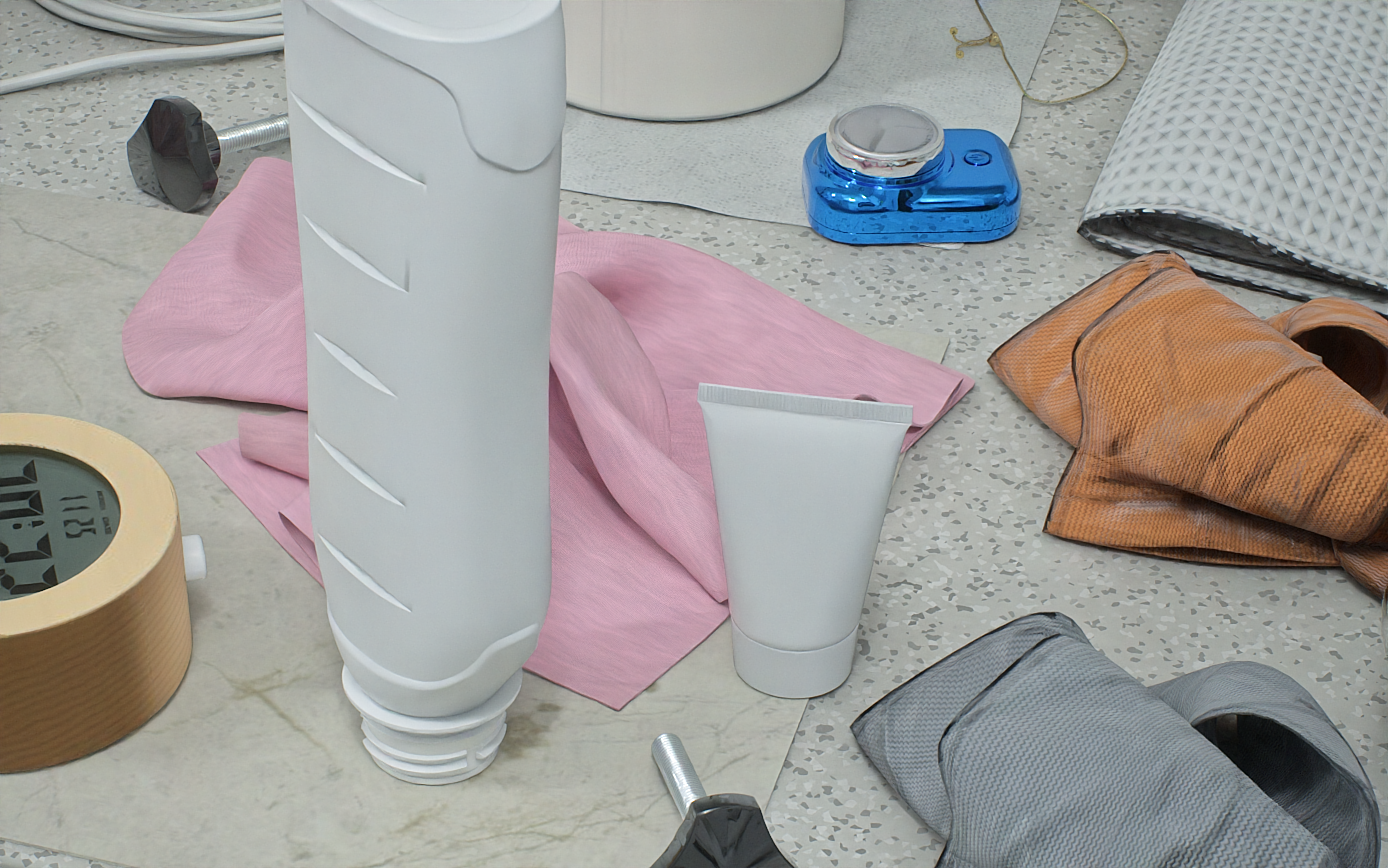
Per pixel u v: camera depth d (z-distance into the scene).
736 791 0.937
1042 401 1.069
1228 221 1.133
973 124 1.218
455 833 0.921
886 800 0.937
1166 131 1.167
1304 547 1.019
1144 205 1.141
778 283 1.138
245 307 1.104
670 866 0.882
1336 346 1.075
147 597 0.933
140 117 1.217
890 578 1.015
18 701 0.921
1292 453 0.998
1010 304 1.131
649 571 1.003
